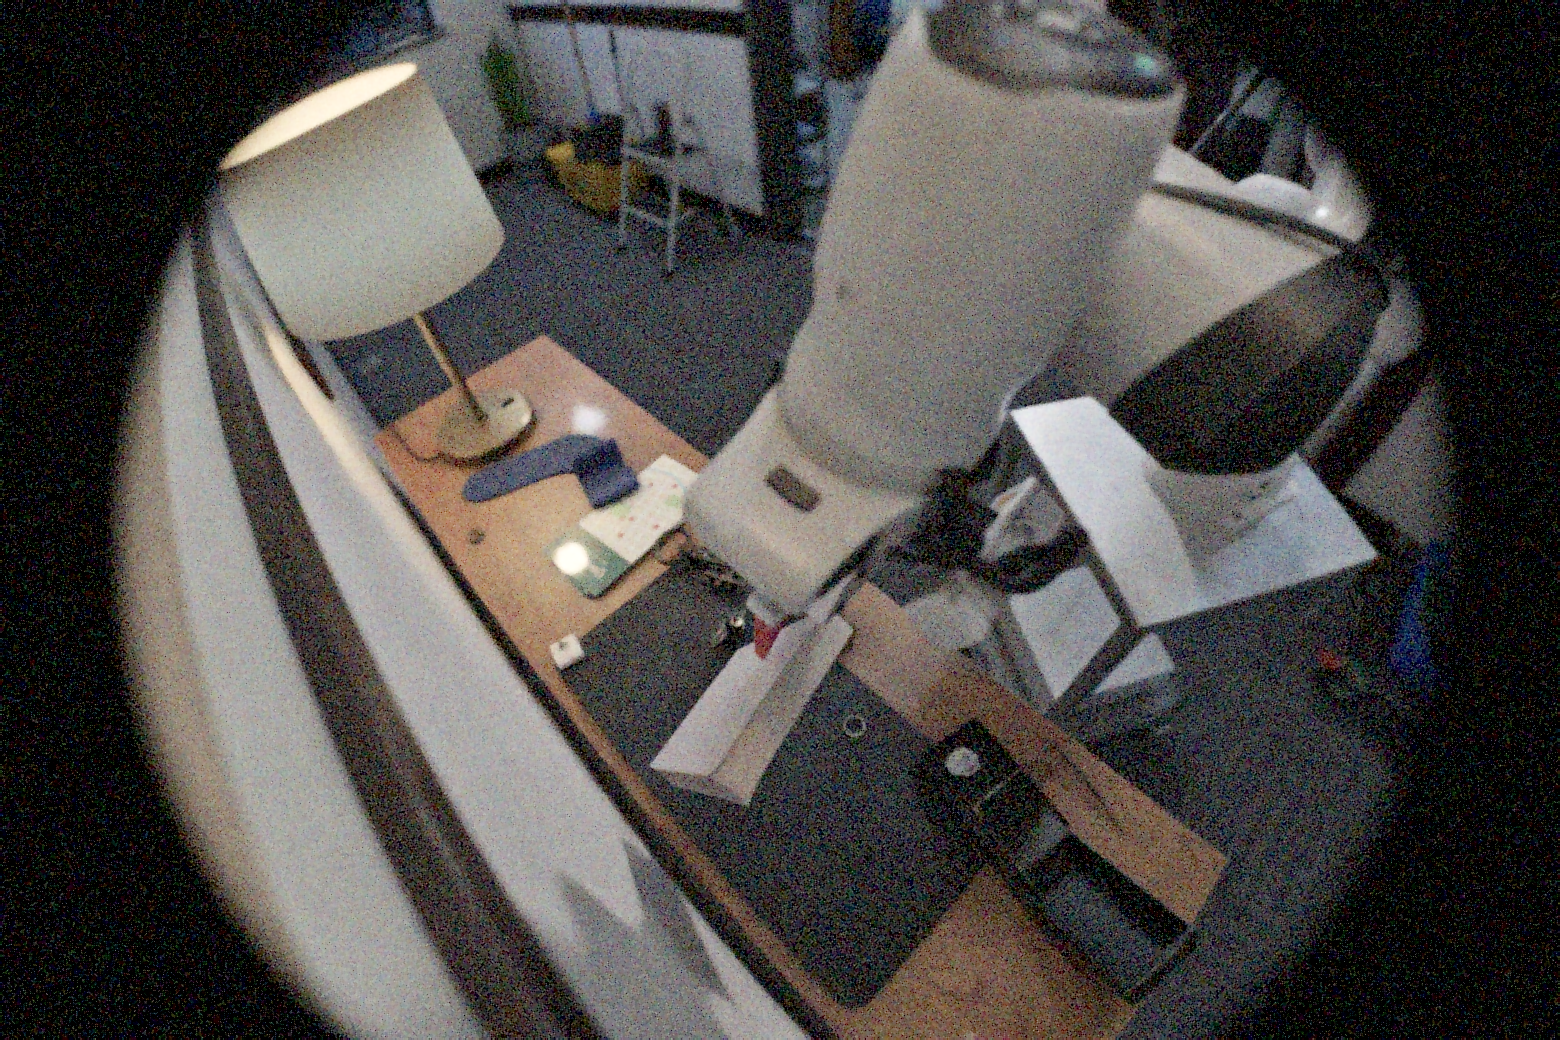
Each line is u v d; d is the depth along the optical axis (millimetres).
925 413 190
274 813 88
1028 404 1971
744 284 2533
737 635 631
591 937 223
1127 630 685
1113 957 403
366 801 119
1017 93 118
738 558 211
